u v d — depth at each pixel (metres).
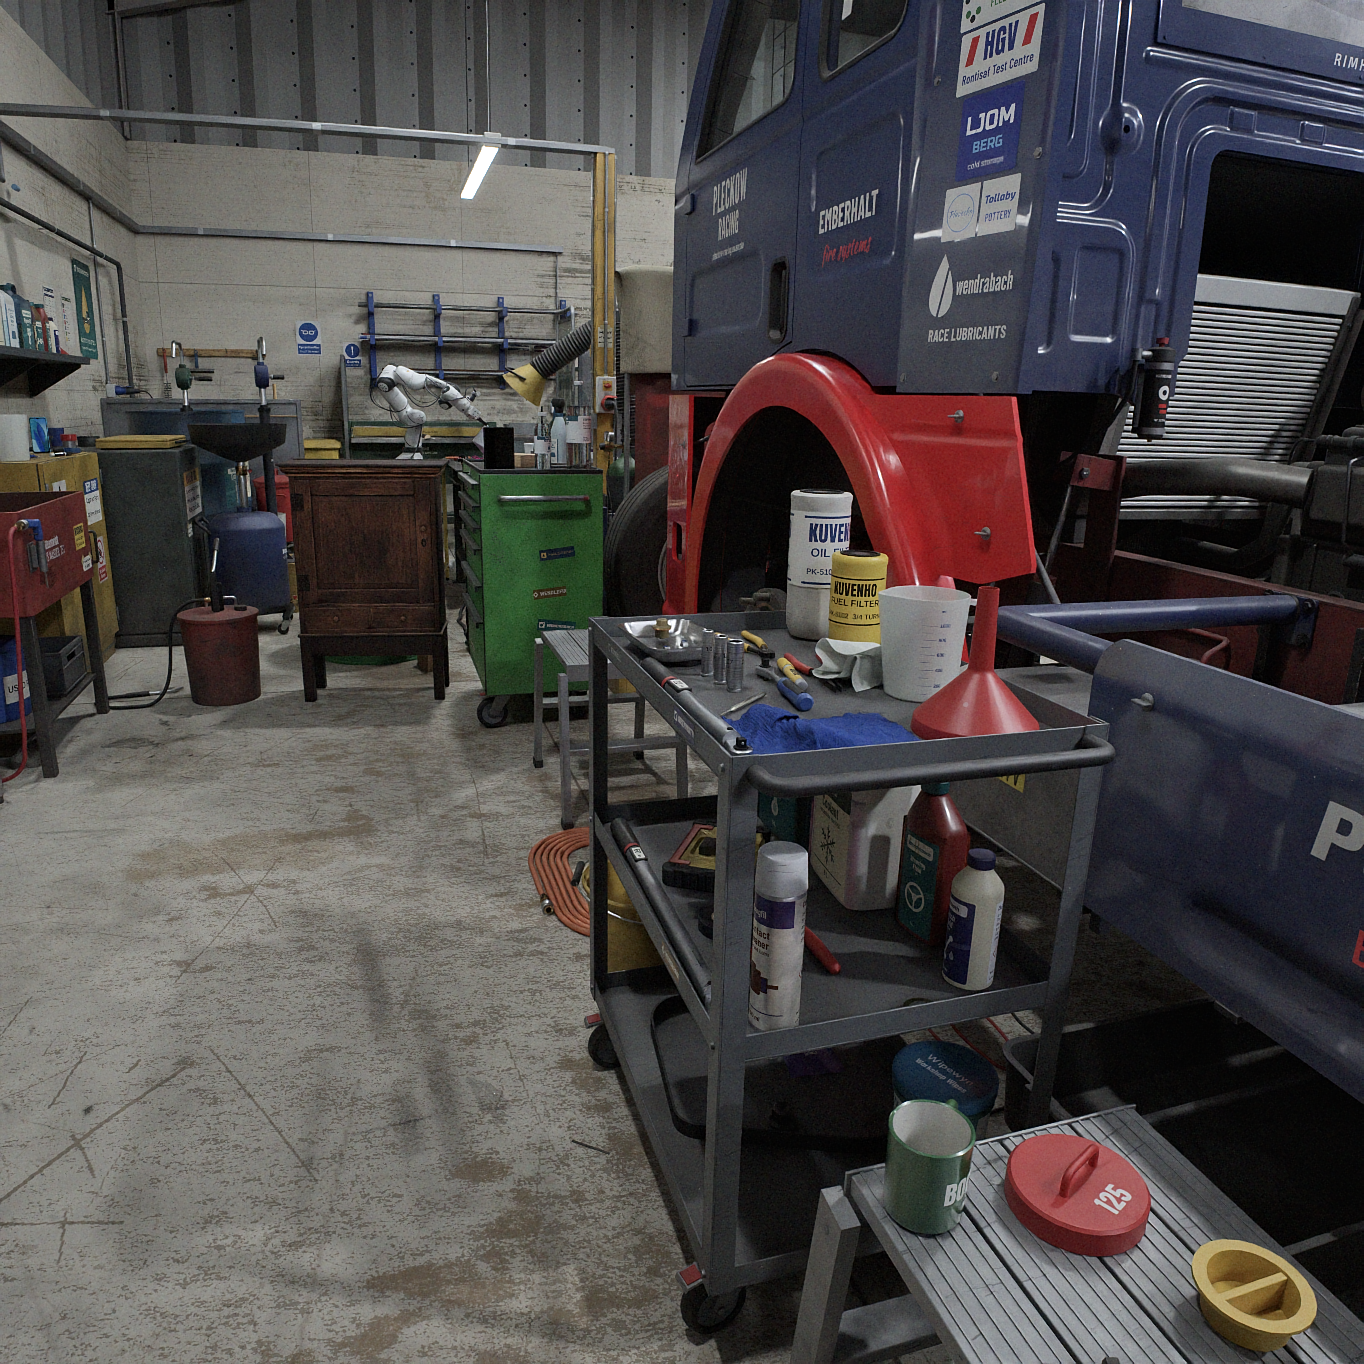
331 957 2.282
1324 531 2.195
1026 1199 0.932
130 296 7.425
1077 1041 1.718
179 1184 1.595
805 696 1.350
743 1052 1.180
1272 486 2.162
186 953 2.277
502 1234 1.523
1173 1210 0.954
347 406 8.422
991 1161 1.018
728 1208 1.240
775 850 1.203
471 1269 1.457
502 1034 2.020
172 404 6.597
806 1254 1.307
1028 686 1.938
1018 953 1.409
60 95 5.774
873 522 2.100
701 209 3.279
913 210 2.030
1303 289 2.525
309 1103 1.800
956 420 1.943
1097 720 1.228
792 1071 1.717
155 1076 1.854
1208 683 1.310
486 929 2.424
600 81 8.376
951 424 1.965
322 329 8.237
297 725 3.897
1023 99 1.749
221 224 7.807
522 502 3.644
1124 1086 1.769
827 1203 0.999
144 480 4.838
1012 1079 1.639
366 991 2.154
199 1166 1.636
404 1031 2.020
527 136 8.404
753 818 1.097
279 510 6.647
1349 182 2.336
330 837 2.910
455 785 3.328
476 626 3.745
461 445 8.301
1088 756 1.141
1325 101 2.190
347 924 2.429
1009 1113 1.658
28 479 3.878
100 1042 1.946
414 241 8.214
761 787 1.045
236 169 7.733
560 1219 1.556
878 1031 1.237
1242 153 2.174
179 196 7.667
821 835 1.635
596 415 5.723
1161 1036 1.779
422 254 8.305
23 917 2.406
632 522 4.430
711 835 1.746
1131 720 1.434
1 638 3.391
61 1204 1.540
